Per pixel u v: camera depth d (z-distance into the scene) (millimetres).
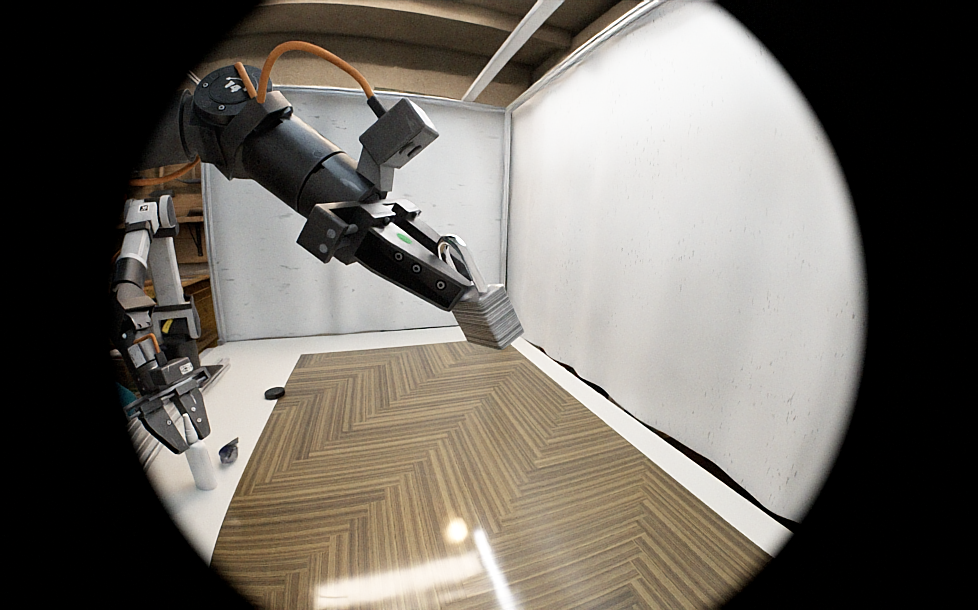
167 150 193
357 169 223
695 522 406
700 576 324
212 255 963
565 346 953
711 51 457
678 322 580
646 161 629
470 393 769
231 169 233
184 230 1739
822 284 357
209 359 894
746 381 473
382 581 328
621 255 719
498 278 1345
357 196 216
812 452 360
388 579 331
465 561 360
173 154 199
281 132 208
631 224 683
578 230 865
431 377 848
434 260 225
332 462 518
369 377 837
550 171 970
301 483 465
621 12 1398
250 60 1675
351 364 913
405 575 338
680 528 398
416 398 739
